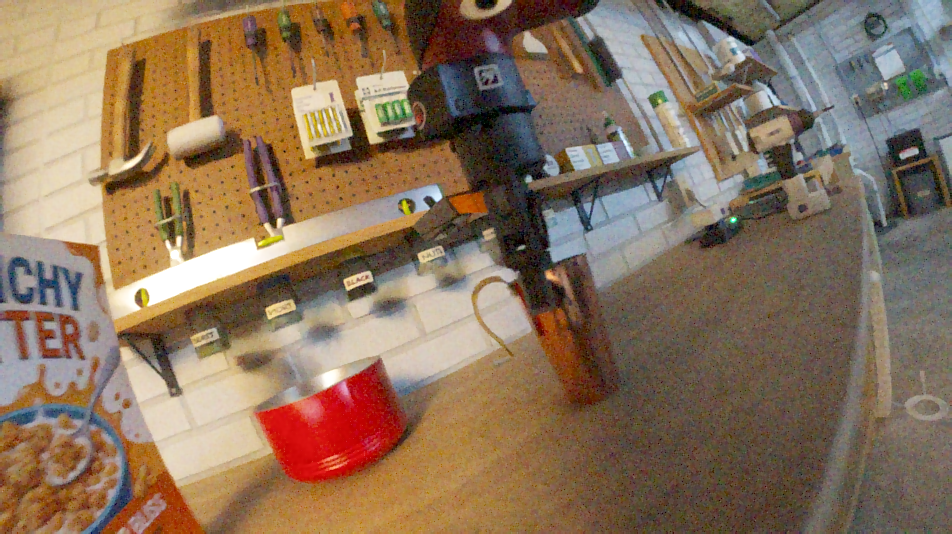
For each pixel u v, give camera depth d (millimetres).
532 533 147
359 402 305
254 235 489
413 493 228
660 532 113
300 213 529
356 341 551
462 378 522
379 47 657
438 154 663
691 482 133
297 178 537
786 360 180
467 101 242
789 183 508
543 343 286
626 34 1197
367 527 193
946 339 616
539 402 322
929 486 342
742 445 137
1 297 92
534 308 258
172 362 406
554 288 264
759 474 112
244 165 498
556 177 634
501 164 257
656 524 118
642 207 947
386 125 553
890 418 587
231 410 435
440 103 237
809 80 2191
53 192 329
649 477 153
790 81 2370
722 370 219
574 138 841
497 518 170
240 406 444
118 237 375
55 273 137
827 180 909
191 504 274
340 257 474
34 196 306
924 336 715
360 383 315
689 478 137
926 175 1366
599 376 269
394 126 559
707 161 1231
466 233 681
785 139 489
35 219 305
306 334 518
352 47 630
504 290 690
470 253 676
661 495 136
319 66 590
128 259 380
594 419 245
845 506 364
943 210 1278
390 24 630
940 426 428
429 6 233
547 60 876
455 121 250
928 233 1222
